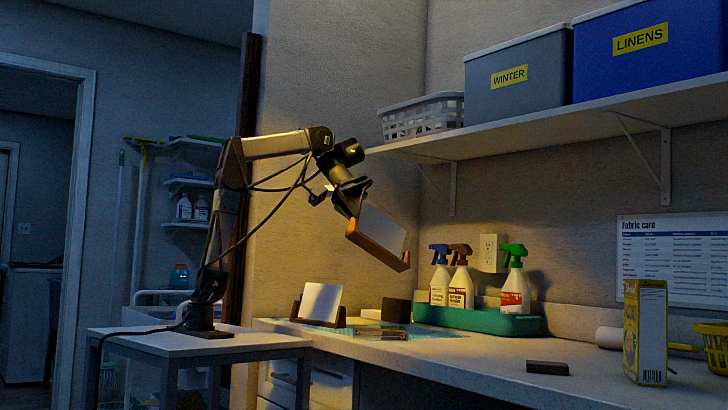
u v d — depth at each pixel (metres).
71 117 6.460
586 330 1.594
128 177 3.656
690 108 1.294
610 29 1.331
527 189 1.818
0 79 5.108
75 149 3.546
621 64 1.302
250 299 1.847
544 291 1.737
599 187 1.621
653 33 1.248
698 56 1.169
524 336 1.654
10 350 4.901
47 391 4.817
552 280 1.718
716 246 1.362
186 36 3.888
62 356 3.411
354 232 1.511
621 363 1.245
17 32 3.362
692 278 1.399
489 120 1.603
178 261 3.801
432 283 1.951
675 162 1.459
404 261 1.605
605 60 1.334
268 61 1.899
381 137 2.128
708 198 1.390
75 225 3.473
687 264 1.410
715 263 1.360
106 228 3.576
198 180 3.594
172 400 1.213
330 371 1.511
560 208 1.716
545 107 1.457
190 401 2.269
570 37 1.443
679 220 1.434
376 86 2.125
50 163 6.464
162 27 3.763
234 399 1.881
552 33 1.458
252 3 3.346
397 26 2.187
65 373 3.411
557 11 1.782
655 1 1.250
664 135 1.480
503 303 1.709
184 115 3.860
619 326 1.519
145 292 2.301
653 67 1.242
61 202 6.507
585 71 1.374
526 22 1.875
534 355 1.303
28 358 4.963
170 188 3.789
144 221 3.697
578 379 1.037
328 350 1.470
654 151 1.504
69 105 5.923
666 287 1.006
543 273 1.745
